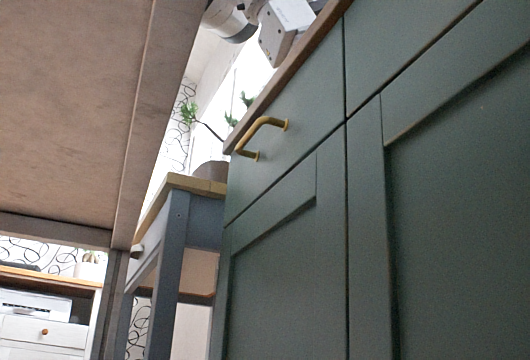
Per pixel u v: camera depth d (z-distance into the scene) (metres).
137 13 0.391
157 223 0.921
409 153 0.366
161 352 0.719
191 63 3.578
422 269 0.322
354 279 0.383
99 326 0.832
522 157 0.264
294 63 0.605
